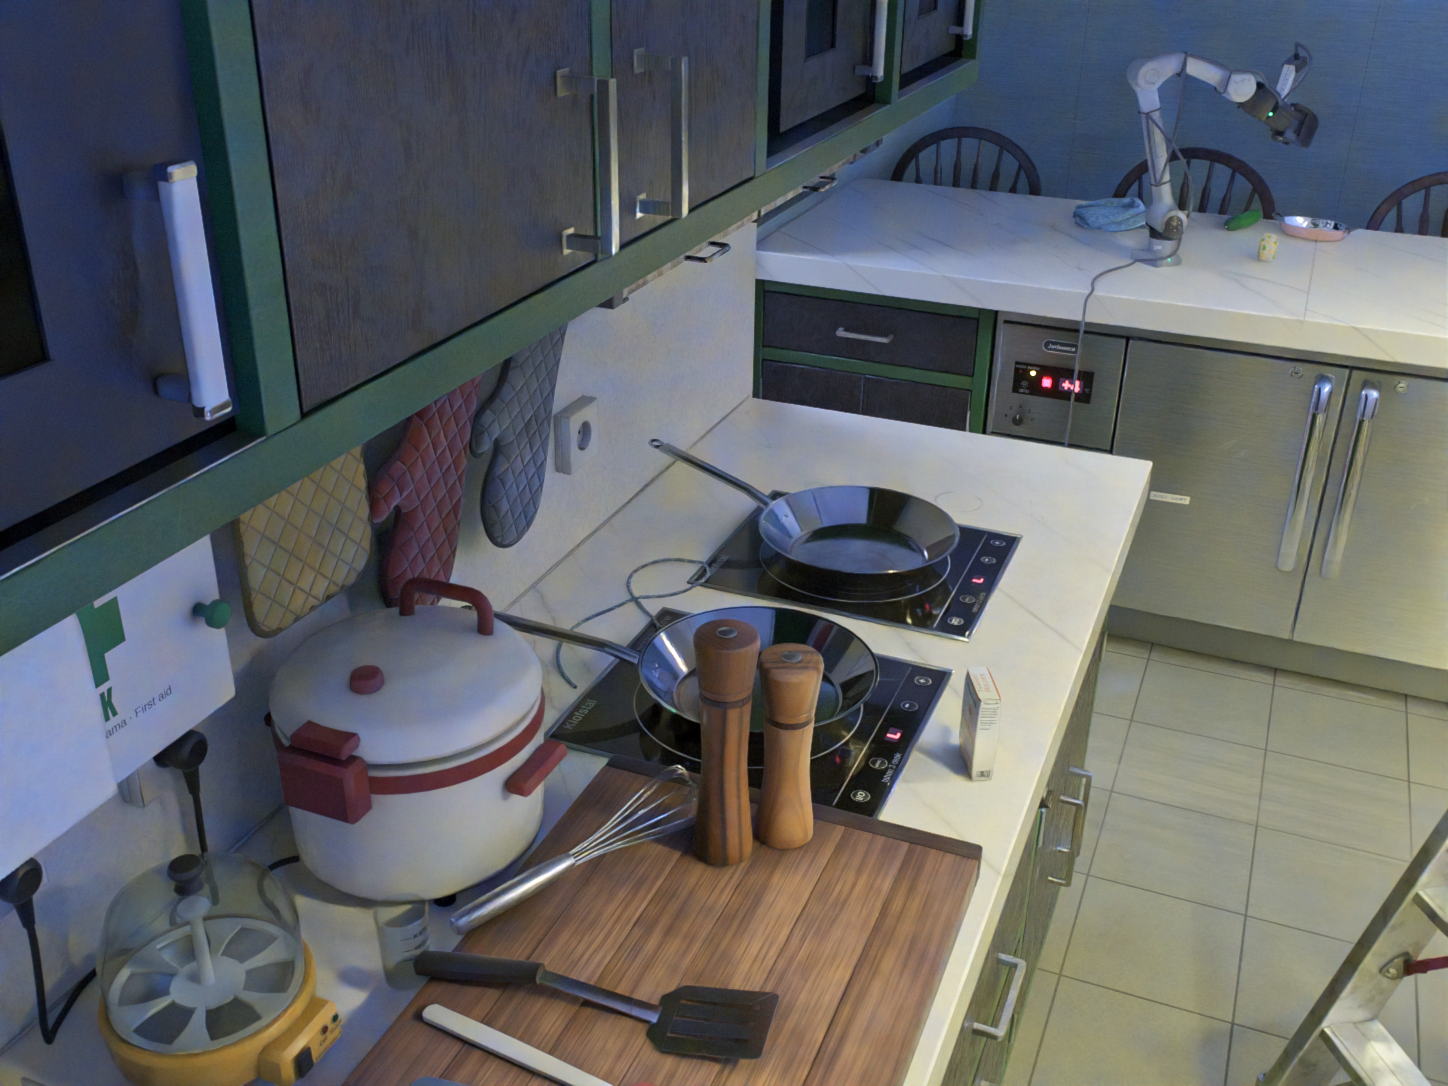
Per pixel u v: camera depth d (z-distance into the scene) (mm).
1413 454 3137
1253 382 3204
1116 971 2584
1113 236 3689
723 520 2122
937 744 1608
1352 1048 2043
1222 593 3437
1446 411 3074
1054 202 4023
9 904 1129
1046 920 2436
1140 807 3024
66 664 761
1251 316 3118
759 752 1581
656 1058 1137
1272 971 2591
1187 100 4906
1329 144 4795
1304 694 3438
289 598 1326
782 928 1275
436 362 927
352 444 858
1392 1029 2469
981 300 3333
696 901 1305
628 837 1387
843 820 1417
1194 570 3440
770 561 1997
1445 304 3194
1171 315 3182
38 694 746
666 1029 1161
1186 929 2687
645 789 1456
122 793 1257
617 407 2075
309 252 789
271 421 784
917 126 4779
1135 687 3452
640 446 2178
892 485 2248
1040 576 1980
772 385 3666
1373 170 4777
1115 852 2888
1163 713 3351
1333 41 4665
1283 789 3090
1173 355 3247
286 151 756
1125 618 3637
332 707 1271
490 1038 1142
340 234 811
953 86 2070
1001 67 5093
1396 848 2915
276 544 1296
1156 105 3296
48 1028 1168
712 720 1284
